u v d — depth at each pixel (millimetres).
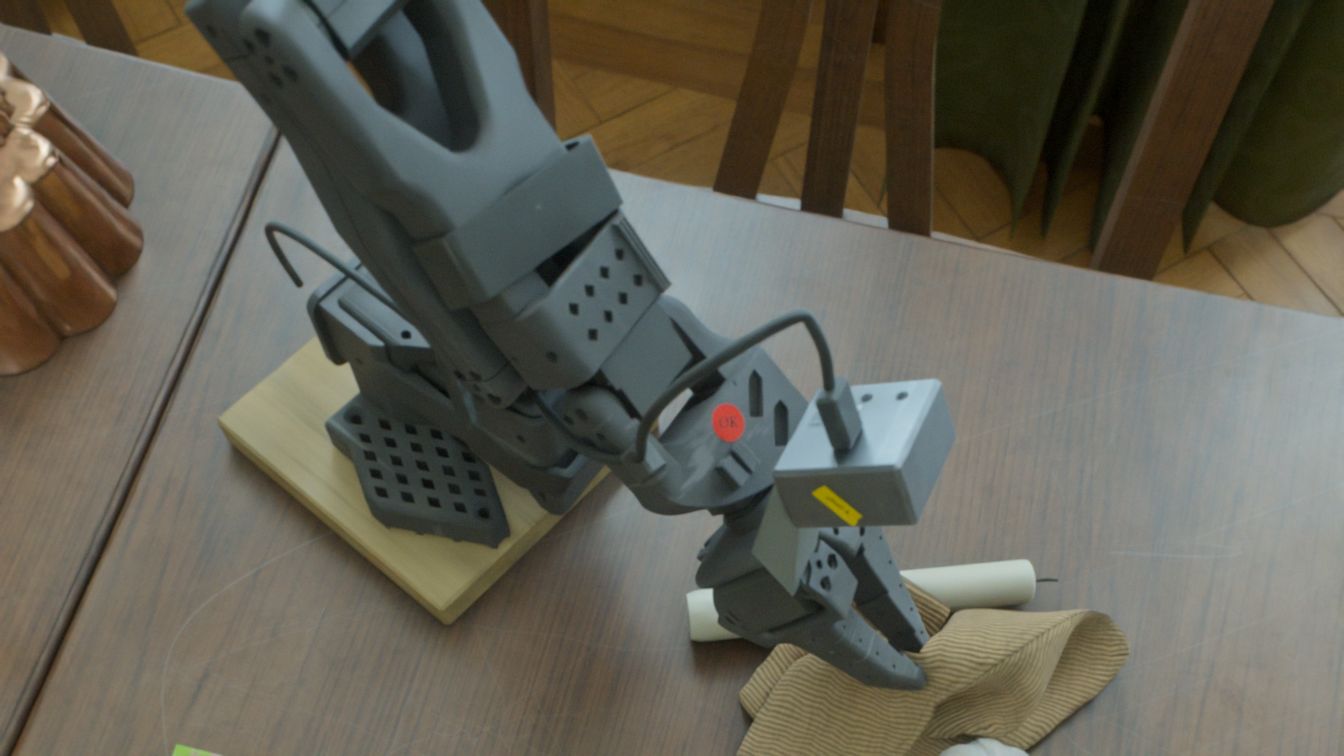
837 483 418
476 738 586
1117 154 1498
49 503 617
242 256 663
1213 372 654
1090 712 596
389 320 547
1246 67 1411
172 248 663
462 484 586
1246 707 598
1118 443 640
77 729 583
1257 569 620
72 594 604
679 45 1679
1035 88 1463
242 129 687
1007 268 671
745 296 663
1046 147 1591
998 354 655
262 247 665
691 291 663
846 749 570
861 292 665
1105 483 633
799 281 666
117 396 636
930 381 427
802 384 647
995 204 1613
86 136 646
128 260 656
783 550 462
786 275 667
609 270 449
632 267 454
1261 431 644
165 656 595
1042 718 581
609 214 451
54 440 628
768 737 573
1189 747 591
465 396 523
